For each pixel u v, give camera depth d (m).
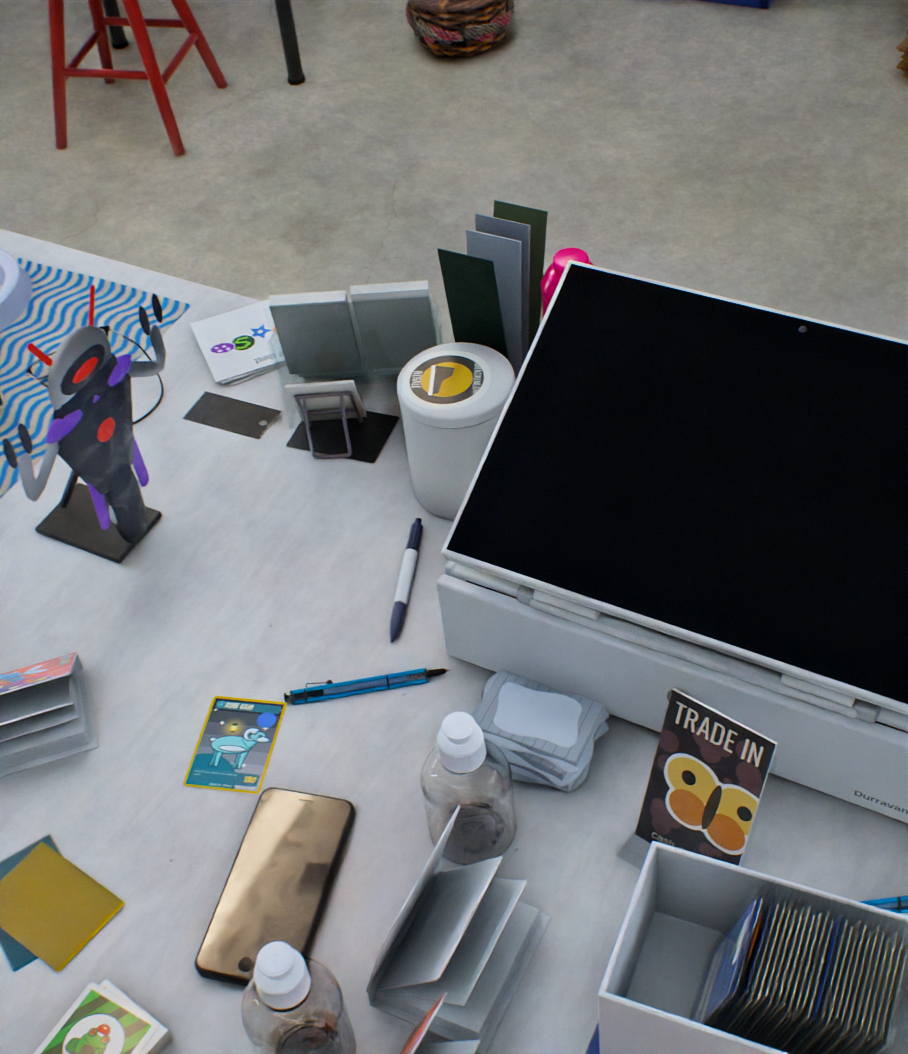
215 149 3.507
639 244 3.090
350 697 1.194
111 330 1.561
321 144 3.478
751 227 3.095
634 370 1.117
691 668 1.062
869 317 2.858
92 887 1.091
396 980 0.985
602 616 1.085
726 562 1.042
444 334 2.943
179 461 1.409
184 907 1.074
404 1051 0.933
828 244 3.030
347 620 1.251
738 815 1.013
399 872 1.078
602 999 0.852
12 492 1.401
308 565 1.299
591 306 1.147
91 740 1.186
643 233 3.115
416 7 3.612
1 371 1.529
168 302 1.586
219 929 1.047
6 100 3.764
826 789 1.076
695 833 1.042
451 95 3.578
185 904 1.076
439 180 3.326
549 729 1.102
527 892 1.057
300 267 3.145
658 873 0.935
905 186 3.145
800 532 1.035
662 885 0.944
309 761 1.154
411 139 3.457
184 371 1.503
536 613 1.111
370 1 3.954
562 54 3.665
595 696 1.140
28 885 1.097
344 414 1.356
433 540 1.306
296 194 3.341
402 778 1.135
